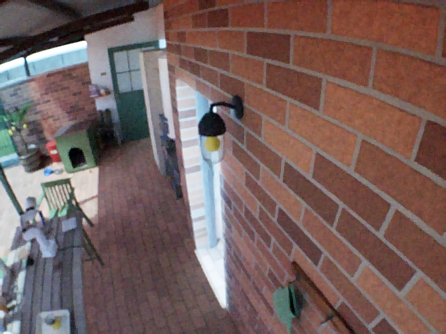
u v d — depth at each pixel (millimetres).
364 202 444
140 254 2569
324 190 556
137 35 4316
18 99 3747
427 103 280
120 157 4505
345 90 430
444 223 278
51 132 4382
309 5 442
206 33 996
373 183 415
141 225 2973
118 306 1974
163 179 3859
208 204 2337
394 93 332
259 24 629
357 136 430
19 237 1723
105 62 4293
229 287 1686
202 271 2395
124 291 2132
